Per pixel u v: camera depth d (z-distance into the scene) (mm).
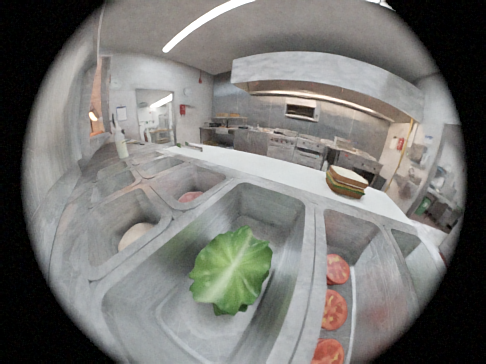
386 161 1395
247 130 2592
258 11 556
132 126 1629
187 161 327
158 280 82
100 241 77
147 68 1297
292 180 293
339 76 1002
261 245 146
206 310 88
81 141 153
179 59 1717
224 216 206
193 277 97
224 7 465
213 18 676
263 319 66
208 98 3299
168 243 99
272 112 2769
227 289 91
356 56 761
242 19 734
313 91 1870
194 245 141
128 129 1569
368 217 133
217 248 140
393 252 58
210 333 58
